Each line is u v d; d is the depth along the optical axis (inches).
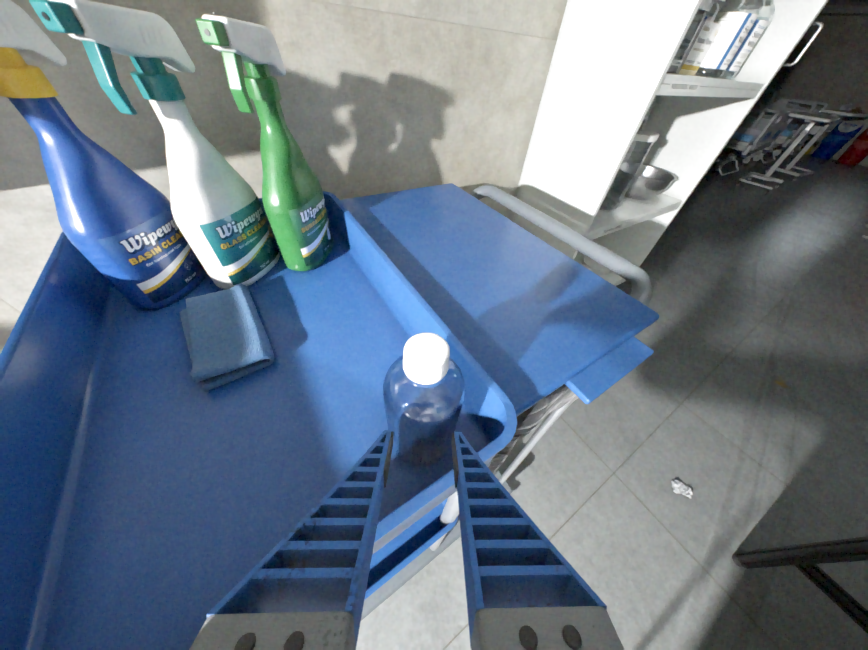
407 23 17.70
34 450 8.07
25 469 7.67
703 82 22.65
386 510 8.80
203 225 12.48
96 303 12.99
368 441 10.23
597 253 16.99
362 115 19.49
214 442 9.76
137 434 9.73
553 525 38.56
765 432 51.63
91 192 10.64
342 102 18.41
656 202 36.17
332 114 18.52
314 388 11.54
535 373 10.32
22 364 8.68
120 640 6.58
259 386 11.39
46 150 9.87
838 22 231.75
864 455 50.13
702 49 24.83
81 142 10.25
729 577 36.28
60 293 11.19
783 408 55.78
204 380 10.98
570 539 37.61
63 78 12.43
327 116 18.44
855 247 116.16
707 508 41.77
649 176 38.15
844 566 38.23
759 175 171.75
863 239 123.18
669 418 51.93
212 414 10.44
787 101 221.31
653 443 48.21
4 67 8.56
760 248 107.60
